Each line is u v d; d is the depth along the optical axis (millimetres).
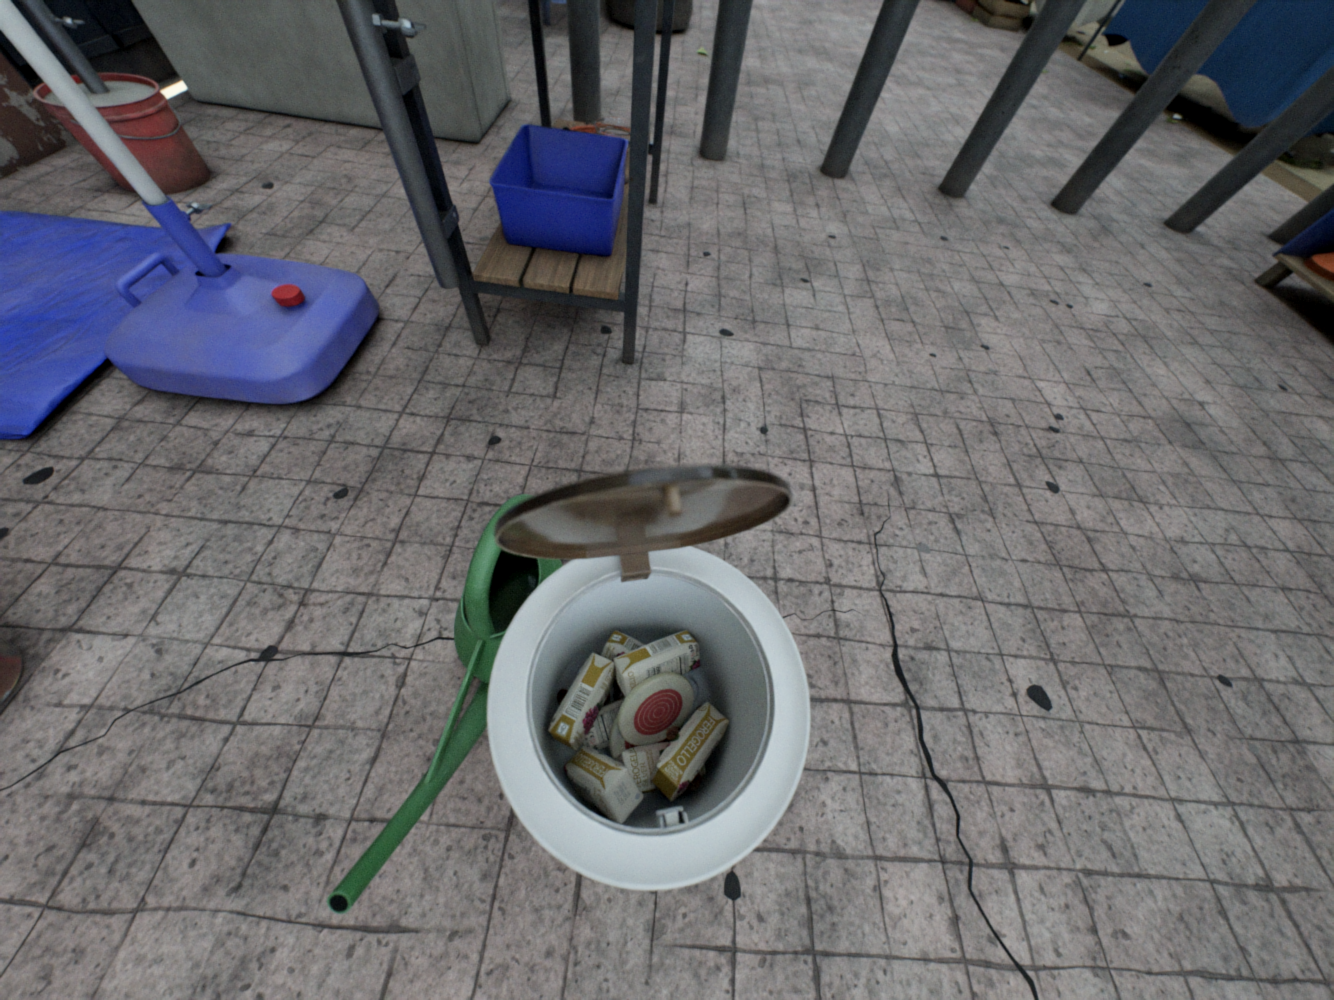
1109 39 3549
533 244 947
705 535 340
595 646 585
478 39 1541
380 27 546
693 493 219
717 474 182
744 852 257
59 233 1094
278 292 850
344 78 1494
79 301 978
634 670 466
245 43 1435
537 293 918
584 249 951
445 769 458
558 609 329
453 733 505
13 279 994
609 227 909
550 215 892
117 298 979
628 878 246
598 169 1083
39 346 894
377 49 560
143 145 1159
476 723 521
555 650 464
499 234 972
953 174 1789
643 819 448
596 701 482
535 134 1030
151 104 1140
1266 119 2516
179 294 856
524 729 284
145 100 1126
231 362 802
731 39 1484
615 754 489
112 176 1211
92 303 975
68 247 1072
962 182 1789
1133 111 1599
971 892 576
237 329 822
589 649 581
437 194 765
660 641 500
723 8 1436
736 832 266
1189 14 2934
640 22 569
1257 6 2584
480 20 1540
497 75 1731
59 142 1313
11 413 777
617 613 515
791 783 279
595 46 1537
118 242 1099
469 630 492
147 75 1571
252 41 1430
